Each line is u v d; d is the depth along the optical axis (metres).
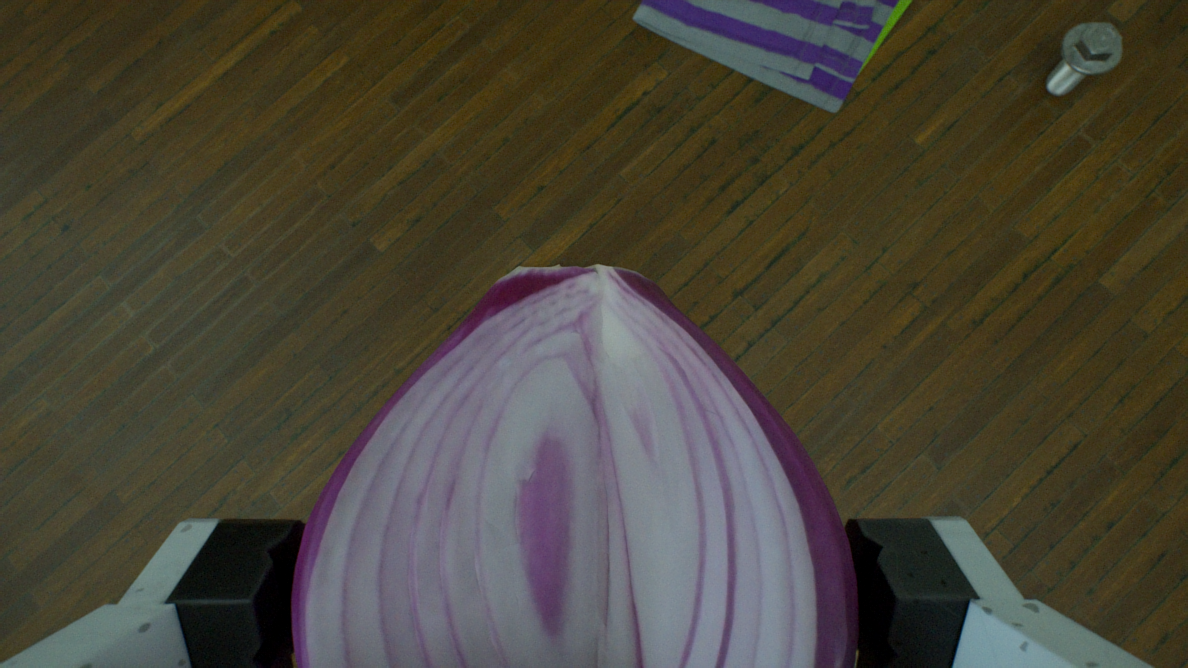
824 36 0.437
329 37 0.474
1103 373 0.392
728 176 0.432
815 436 0.397
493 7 0.468
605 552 0.101
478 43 0.464
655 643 0.092
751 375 0.407
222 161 0.462
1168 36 0.426
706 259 0.423
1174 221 0.404
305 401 0.426
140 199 0.462
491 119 0.452
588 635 0.098
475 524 0.094
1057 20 0.434
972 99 0.429
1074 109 0.422
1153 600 0.368
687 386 0.096
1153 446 0.382
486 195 0.442
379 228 0.444
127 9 0.491
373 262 0.440
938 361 0.400
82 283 0.453
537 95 0.453
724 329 0.414
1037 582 0.374
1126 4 0.432
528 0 0.467
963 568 0.093
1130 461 0.382
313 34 0.475
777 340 0.410
